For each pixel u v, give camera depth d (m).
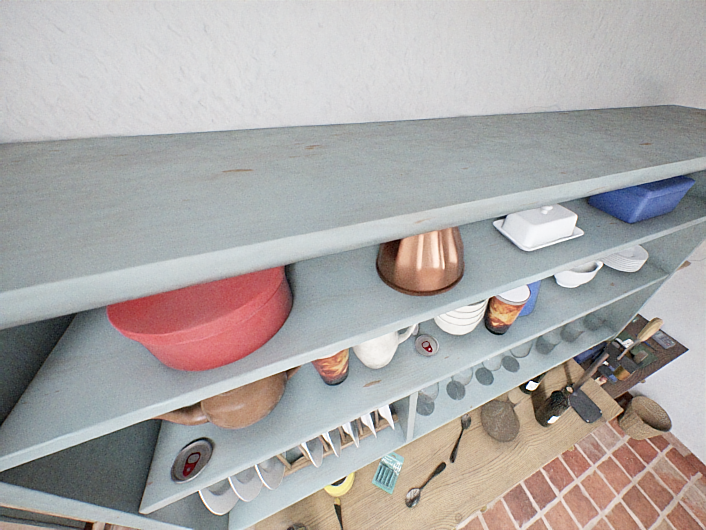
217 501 0.566
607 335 1.094
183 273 0.170
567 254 0.538
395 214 0.217
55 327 0.349
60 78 0.329
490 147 0.381
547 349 1.033
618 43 0.644
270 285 0.327
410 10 0.436
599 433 1.944
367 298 0.425
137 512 0.401
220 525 0.598
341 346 0.367
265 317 0.338
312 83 0.439
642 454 1.849
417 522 0.906
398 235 0.250
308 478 0.700
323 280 0.454
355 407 0.528
